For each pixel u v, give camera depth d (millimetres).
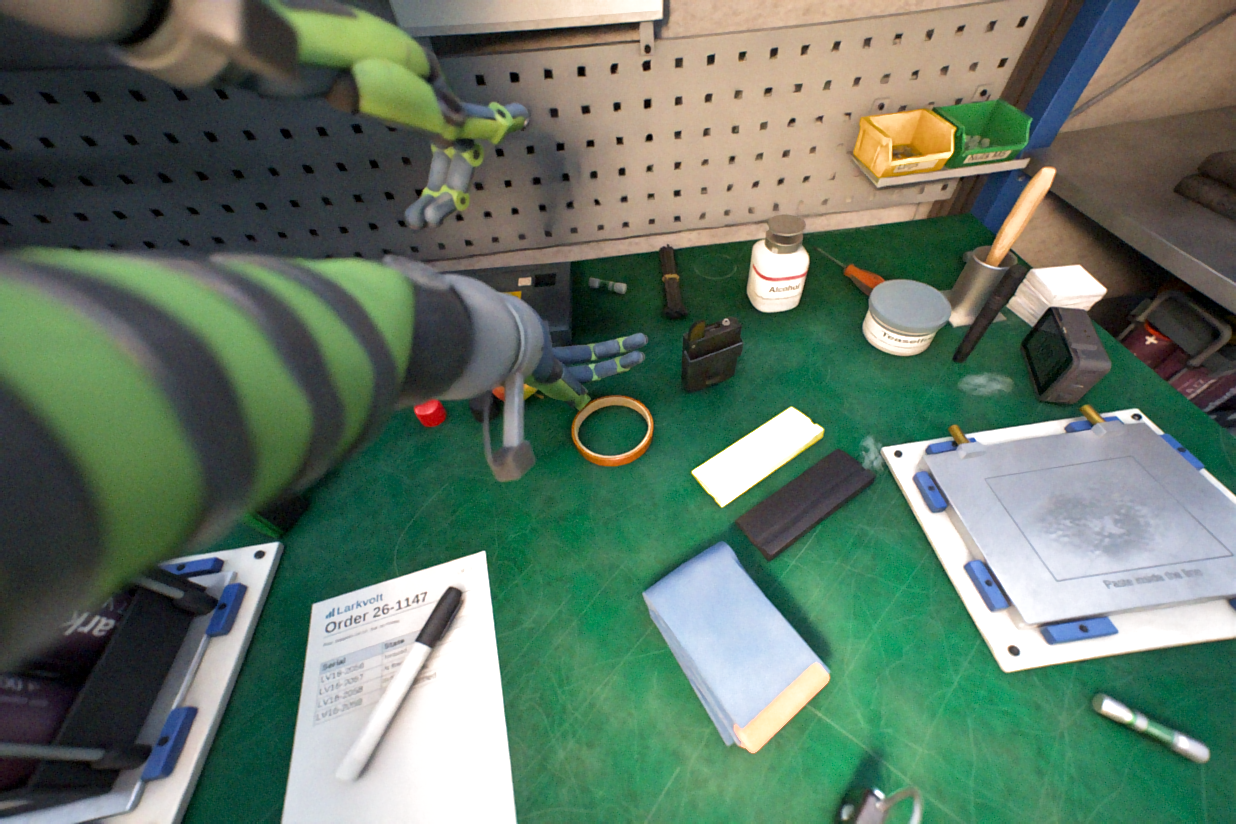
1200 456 487
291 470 148
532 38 565
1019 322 615
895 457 486
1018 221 534
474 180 628
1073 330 507
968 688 367
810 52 581
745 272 696
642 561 435
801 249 594
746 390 557
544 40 568
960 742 347
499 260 771
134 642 356
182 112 535
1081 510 429
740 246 737
